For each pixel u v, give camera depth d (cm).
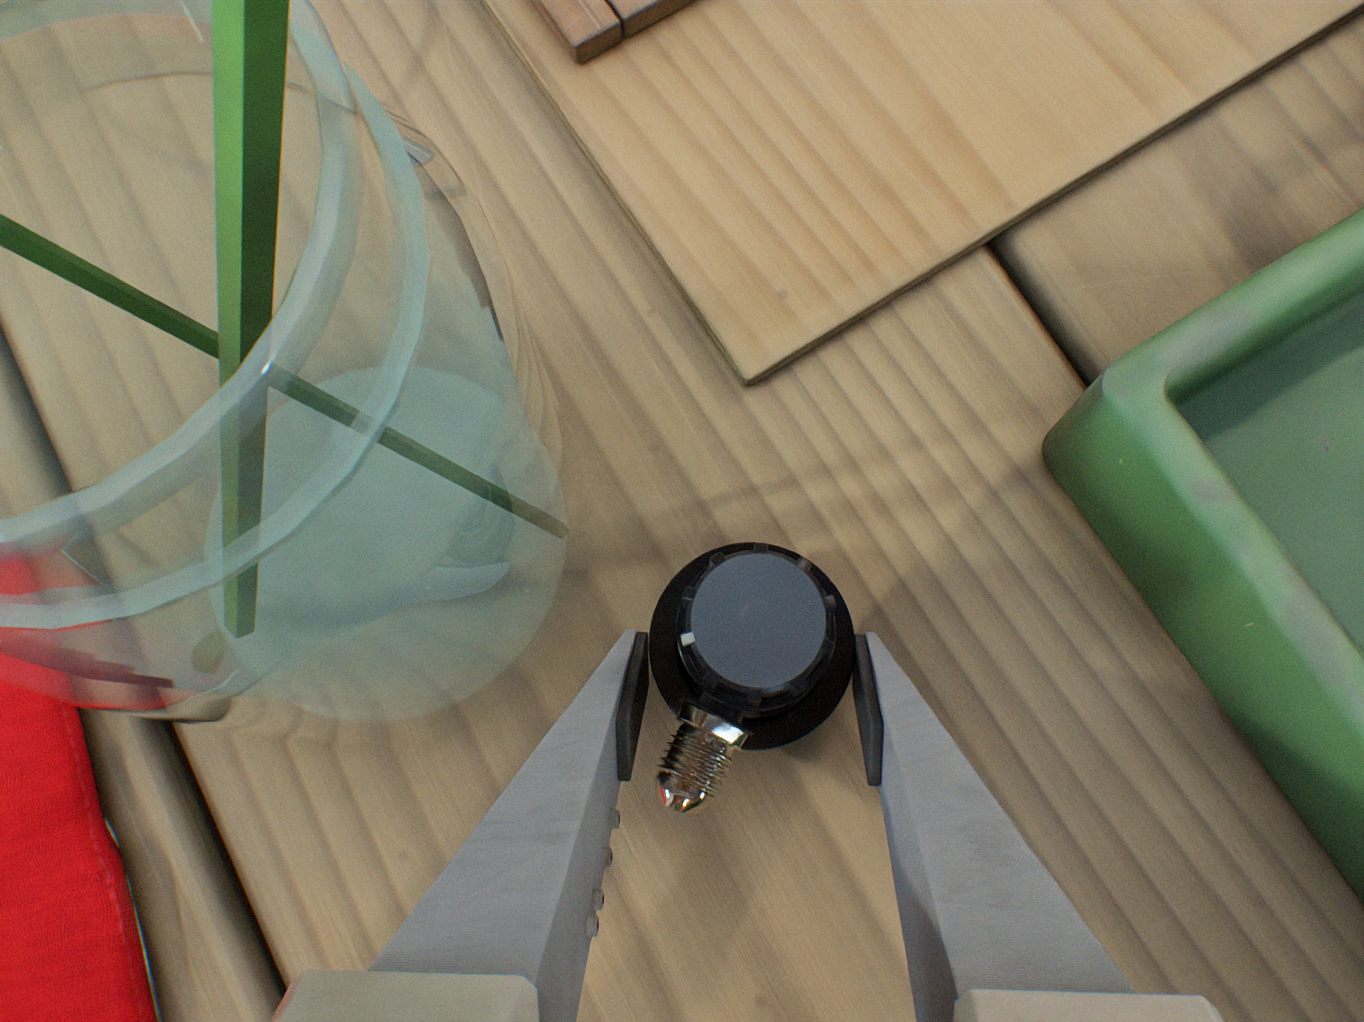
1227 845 20.1
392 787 20.6
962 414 22.3
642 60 23.8
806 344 22.2
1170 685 20.9
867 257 22.6
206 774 20.8
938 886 12.3
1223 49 23.7
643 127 23.4
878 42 23.9
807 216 22.8
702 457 22.1
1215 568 18.0
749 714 19.0
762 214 22.9
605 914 20.0
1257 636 18.0
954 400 22.3
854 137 23.3
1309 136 23.7
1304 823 20.2
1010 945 11.3
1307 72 24.1
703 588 17.2
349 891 20.1
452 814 20.5
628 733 17.1
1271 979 19.5
